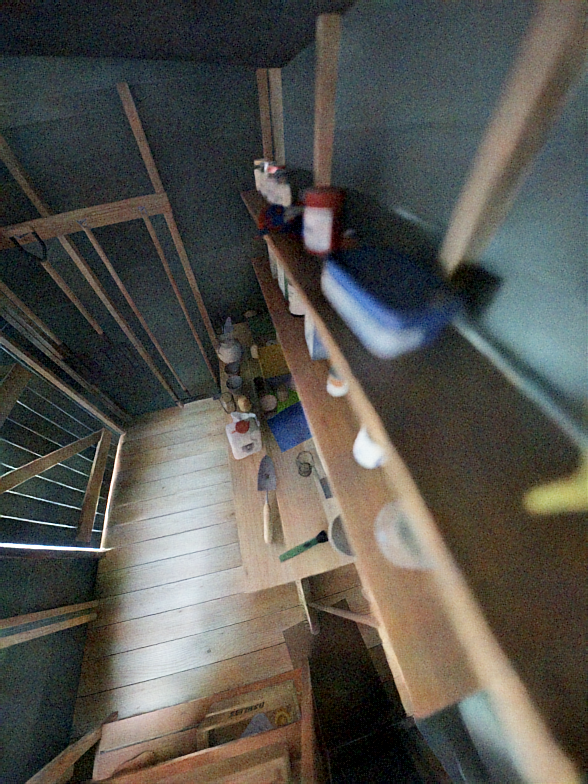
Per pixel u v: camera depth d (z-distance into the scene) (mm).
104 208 924
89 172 863
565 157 187
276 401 1031
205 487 1714
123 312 1376
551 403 247
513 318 270
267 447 994
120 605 1264
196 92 775
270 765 568
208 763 613
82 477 1472
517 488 174
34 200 845
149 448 1938
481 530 159
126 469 1824
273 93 804
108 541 1489
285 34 505
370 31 352
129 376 1778
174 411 2170
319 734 871
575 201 189
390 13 307
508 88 182
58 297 1195
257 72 754
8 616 864
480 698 457
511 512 164
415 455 200
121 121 779
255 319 1388
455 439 206
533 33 156
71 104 713
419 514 172
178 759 621
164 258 1112
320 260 454
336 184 612
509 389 236
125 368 1570
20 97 666
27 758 768
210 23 462
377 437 221
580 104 167
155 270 1245
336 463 517
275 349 1242
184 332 1615
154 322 1487
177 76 731
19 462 1086
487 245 280
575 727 97
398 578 375
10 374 1119
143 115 783
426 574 374
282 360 1188
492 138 206
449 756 654
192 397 2008
